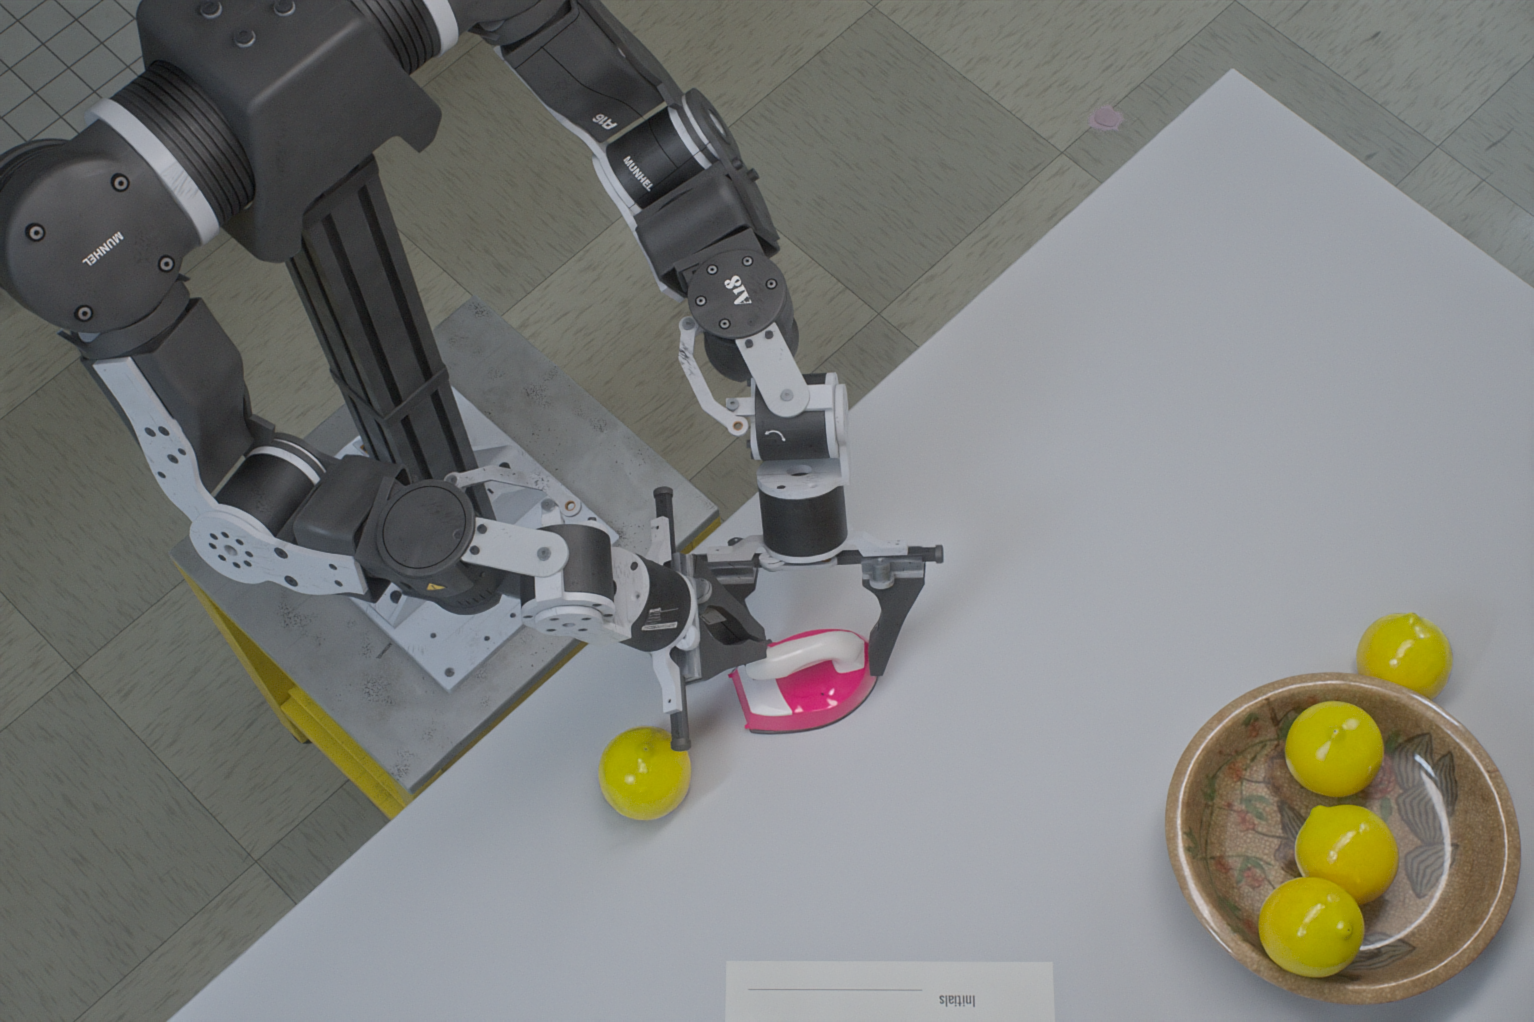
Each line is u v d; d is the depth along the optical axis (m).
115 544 2.602
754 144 2.787
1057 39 2.832
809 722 1.639
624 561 1.465
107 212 1.350
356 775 2.335
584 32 1.498
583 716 1.661
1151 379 1.754
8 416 2.674
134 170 1.354
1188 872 1.540
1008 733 1.643
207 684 2.528
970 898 1.595
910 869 1.605
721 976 1.580
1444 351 1.754
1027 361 1.764
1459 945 1.515
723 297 1.525
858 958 1.581
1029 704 1.651
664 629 1.477
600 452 2.097
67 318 1.359
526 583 1.415
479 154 2.797
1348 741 1.533
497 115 2.819
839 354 2.665
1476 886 1.544
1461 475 1.711
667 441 2.628
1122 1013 1.559
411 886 1.614
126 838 2.460
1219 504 1.709
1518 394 1.737
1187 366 1.757
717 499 2.596
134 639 2.554
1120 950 1.576
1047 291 1.789
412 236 2.753
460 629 2.020
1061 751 1.636
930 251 2.716
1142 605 1.679
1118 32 2.833
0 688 2.536
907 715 1.651
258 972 1.593
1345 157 1.828
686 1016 1.569
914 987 1.571
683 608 1.484
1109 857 1.603
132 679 2.534
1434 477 1.711
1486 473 1.711
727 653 1.539
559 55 1.506
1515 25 2.814
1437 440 1.724
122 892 2.436
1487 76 2.786
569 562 1.408
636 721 1.658
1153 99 2.791
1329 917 1.471
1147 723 1.642
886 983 1.573
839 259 2.717
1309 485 1.713
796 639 1.607
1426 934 1.543
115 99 1.379
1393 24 2.822
